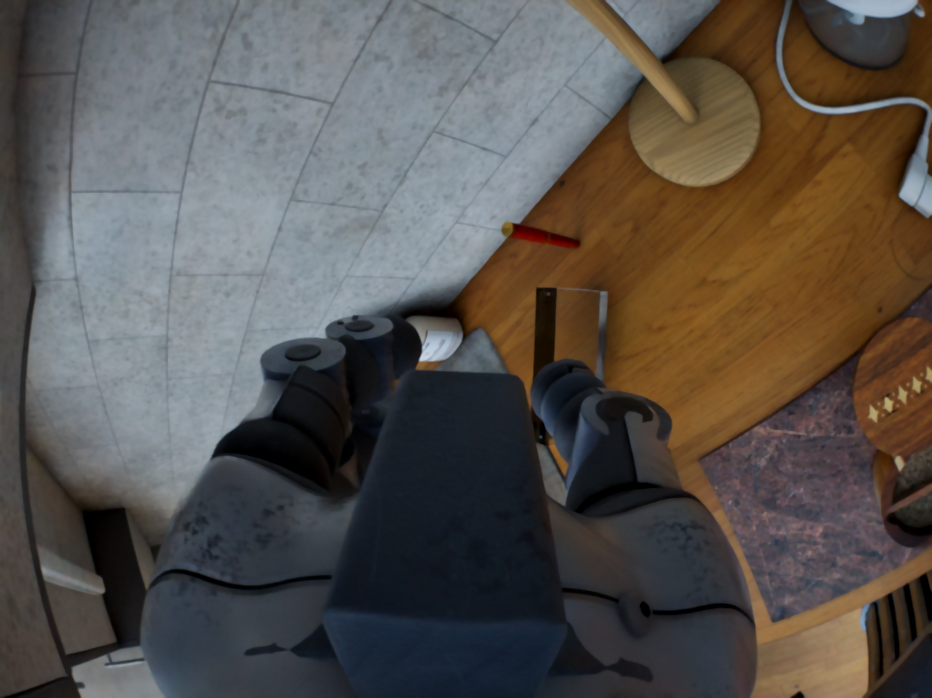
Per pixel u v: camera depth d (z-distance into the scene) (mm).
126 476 626
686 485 387
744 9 271
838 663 661
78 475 530
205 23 174
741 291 339
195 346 441
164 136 226
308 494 60
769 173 301
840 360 266
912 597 266
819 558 264
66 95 149
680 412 393
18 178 163
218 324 432
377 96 291
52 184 190
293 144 294
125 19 138
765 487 319
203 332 429
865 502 235
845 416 260
